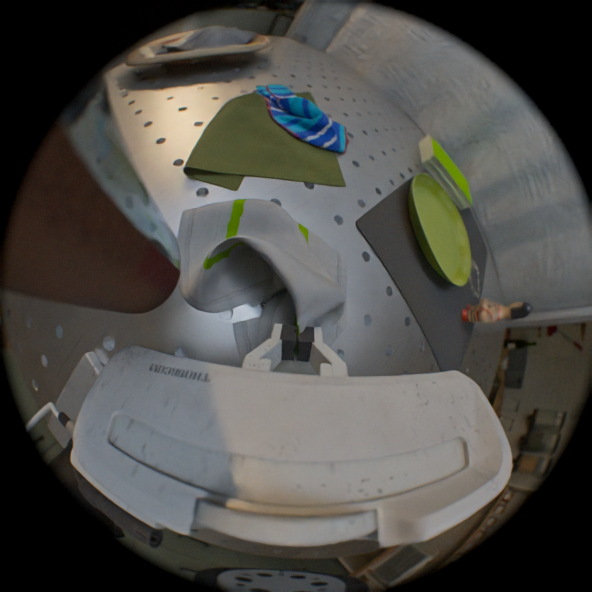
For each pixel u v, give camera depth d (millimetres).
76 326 92
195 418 54
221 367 78
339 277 183
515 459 406
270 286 156
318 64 257
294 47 246
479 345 342
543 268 293
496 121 173
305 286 105
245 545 108
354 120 246
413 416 60
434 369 248
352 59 289
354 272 200
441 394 68
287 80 205
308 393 70
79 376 79
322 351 103
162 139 133
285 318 141
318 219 190
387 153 263
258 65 187
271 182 174
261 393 68
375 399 68
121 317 114
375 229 217
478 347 338
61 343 80
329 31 201
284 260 104
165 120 130
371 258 212
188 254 139
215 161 148
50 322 75
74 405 70
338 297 127
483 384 364
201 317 141
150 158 126
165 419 51
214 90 154
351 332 192
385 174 247
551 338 676
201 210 133
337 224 198
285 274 104
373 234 214
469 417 54
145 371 66
